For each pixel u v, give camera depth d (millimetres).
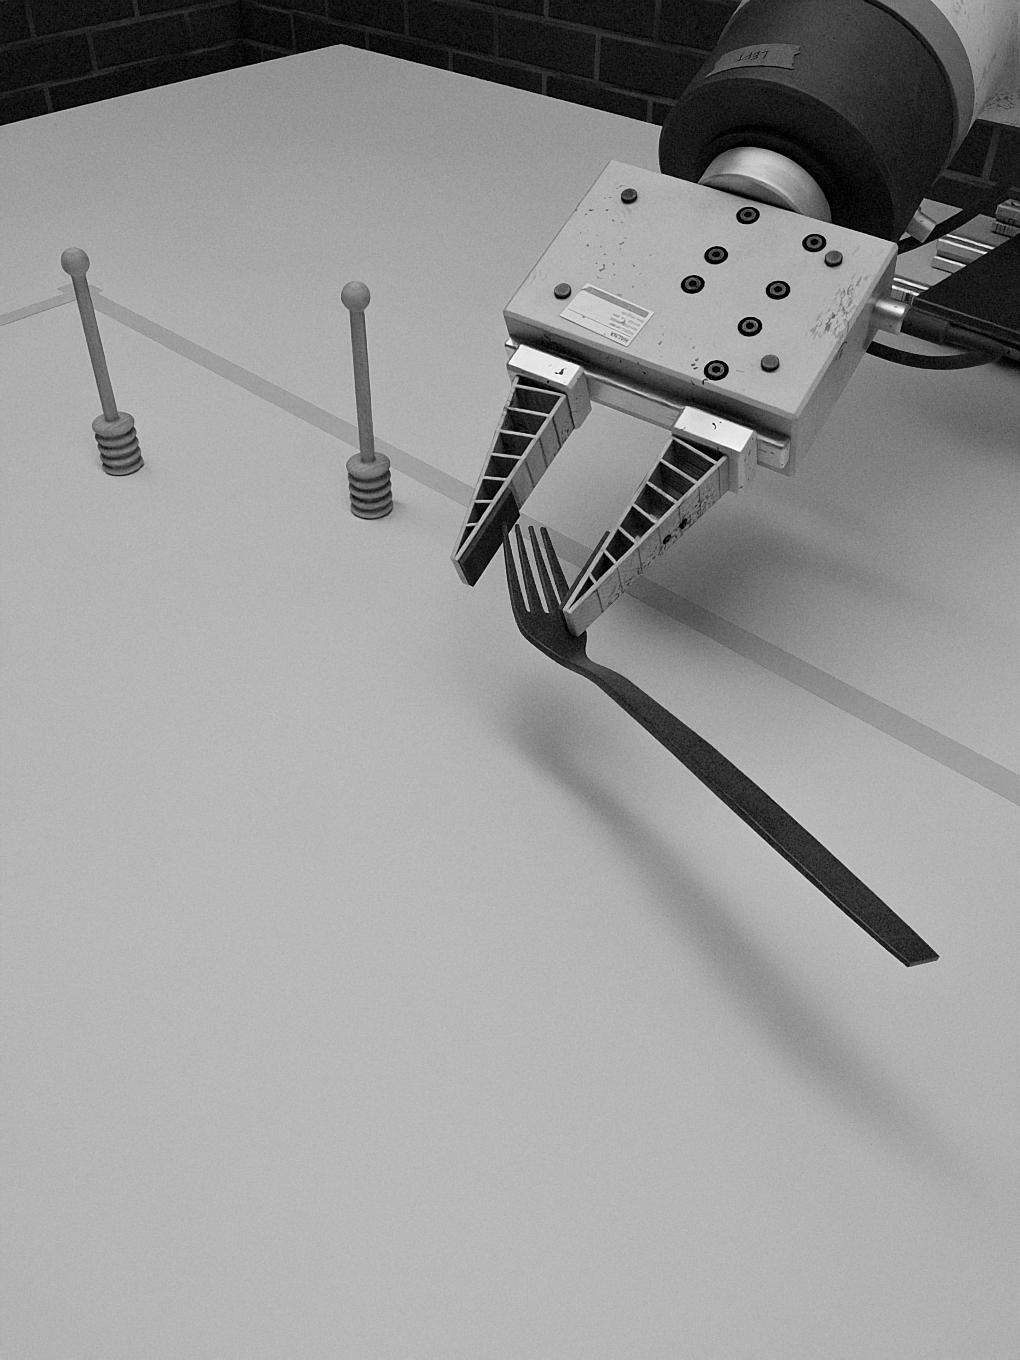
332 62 1155
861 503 545
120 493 546
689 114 413
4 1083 318
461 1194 297
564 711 435
